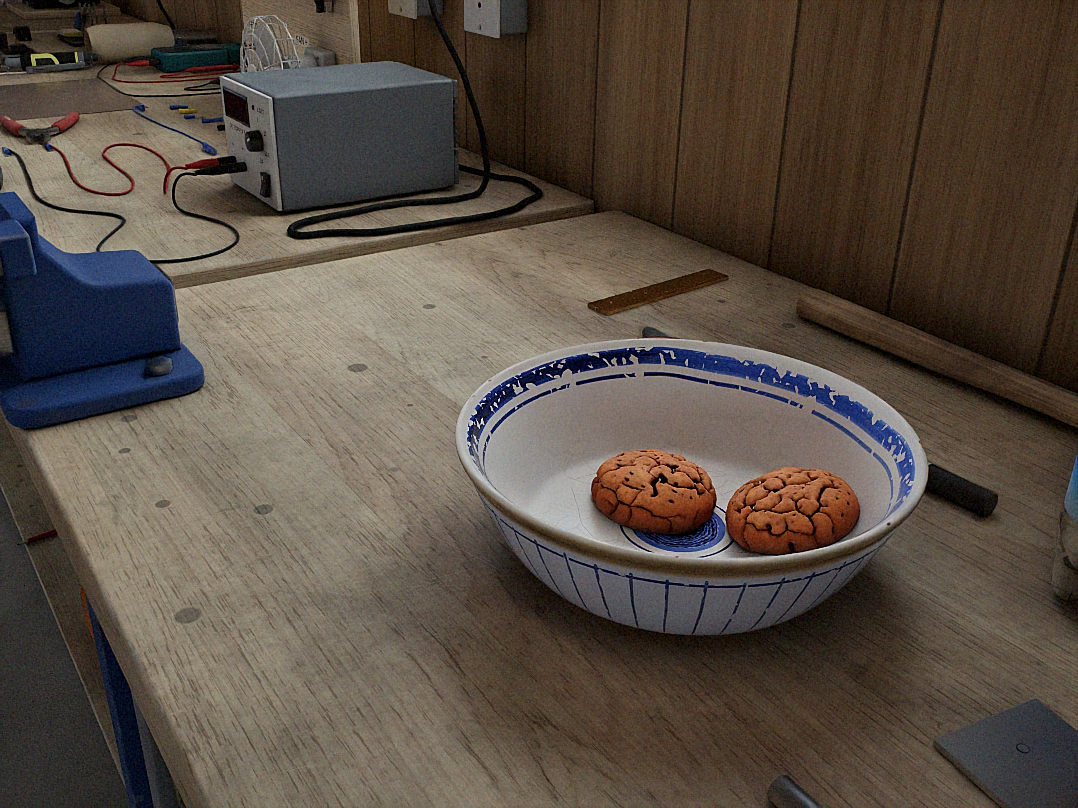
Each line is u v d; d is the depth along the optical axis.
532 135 1.278
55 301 0.705
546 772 0.432
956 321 0.840
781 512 0.540
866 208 0.888
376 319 0.867
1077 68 0.714
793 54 0.914
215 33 2.041
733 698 0.473
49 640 1.873
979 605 0.537
